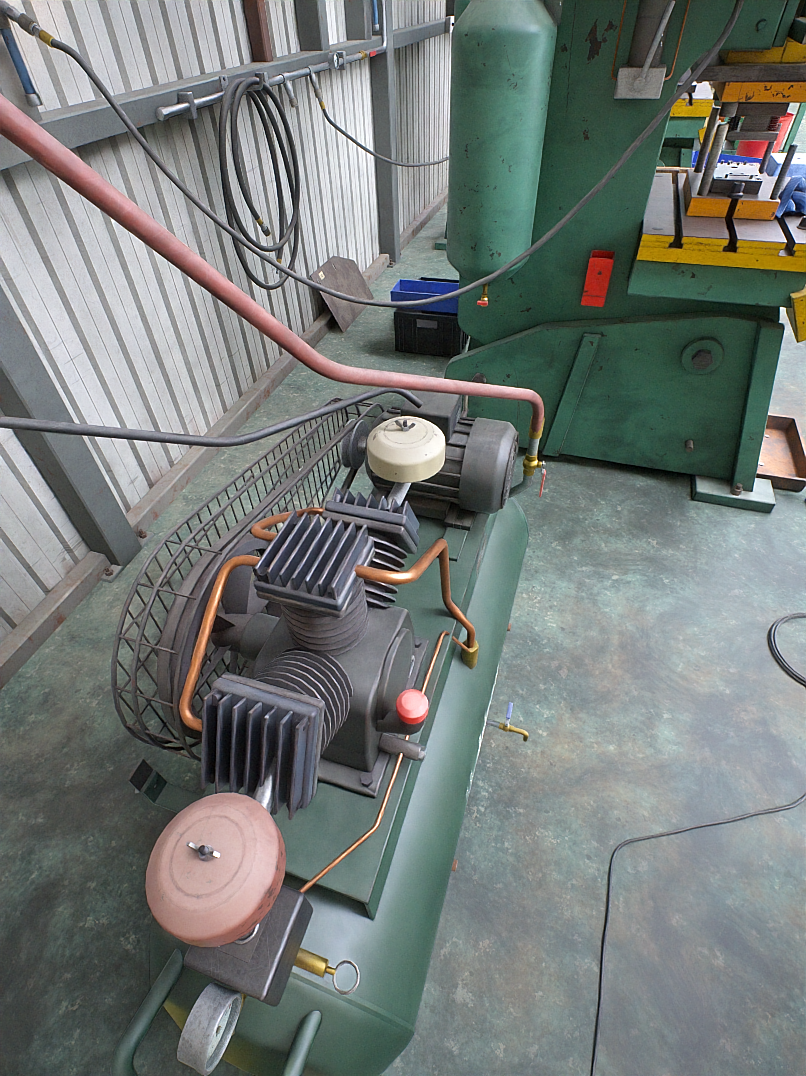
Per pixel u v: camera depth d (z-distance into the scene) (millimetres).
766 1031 930
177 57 1656
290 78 1988
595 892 1079
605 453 1932
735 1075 894
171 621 638
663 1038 928
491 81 1178
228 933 432
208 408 2137
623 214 1471
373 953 683
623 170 1406
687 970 990
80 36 1359
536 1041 931
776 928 1028
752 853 1116
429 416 929
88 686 1440
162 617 1590
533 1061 914
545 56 1171
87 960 1031
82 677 1460
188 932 426
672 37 1216
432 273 3373
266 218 2246
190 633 645
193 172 1809
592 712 1340
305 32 2186
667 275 1443
